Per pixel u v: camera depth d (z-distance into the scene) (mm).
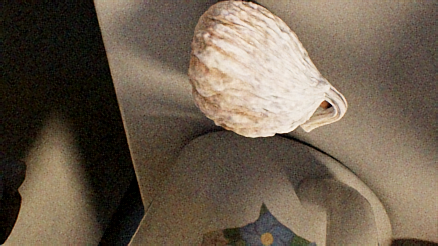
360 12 209
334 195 225
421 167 247
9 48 390
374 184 262
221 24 207
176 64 254
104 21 251
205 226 240
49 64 430
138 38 251
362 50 219
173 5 234
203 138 268
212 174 253
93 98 490
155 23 243
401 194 261
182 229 243
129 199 640
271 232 238
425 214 264
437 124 230
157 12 239
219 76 209
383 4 204
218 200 245
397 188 259
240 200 244
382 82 225
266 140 256
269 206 242
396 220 273
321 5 212
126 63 263
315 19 217
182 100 267
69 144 476
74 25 444
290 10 218
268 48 209
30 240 461
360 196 228
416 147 241
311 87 211
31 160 439
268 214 241
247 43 207
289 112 214
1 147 406
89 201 523
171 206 253
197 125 275
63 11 429
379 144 246
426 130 233
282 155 252
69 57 449
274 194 245
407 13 203
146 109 279
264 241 236
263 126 219
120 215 632
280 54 209
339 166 255
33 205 454
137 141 296
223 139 262
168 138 287
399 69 219
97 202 536
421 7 200
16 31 391
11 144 415
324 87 210
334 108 212
